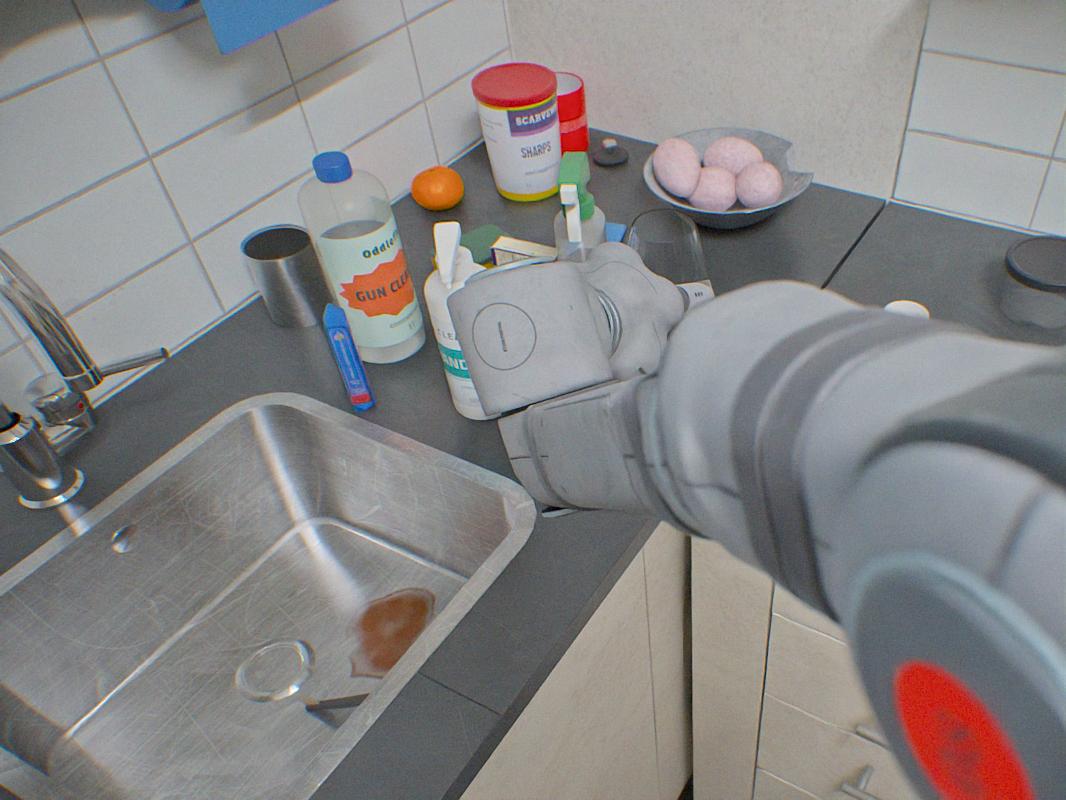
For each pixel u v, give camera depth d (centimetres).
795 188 118.4
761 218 117.9
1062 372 14.4
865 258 117.2
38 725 90.0
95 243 94.8
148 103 94.8
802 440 20.7
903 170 123.3
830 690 106.5
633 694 109.6
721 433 24.1
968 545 13.1
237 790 88.5
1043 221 118.8
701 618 110.0
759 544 24.1
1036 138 112.6
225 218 106.7
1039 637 12.2
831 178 130.2
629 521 87.5
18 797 70.4
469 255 86.5
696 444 25.3
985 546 12.8
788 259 117.5
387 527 106.5
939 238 120.0
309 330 109.0
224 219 106.7
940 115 116.3
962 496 13.2
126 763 90.8
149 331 103.3
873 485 15.4
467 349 52.2
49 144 88.1
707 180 118.7
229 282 110.1
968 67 111.0
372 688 95.5
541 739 88.4
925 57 112.6
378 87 120.0
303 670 96.8
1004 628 12.6
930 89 114.8
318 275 107.3
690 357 25.5
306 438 102.5
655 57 131.3
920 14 110.6
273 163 109.9
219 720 93.6
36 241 89.9
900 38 113.5
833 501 20.0
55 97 87.2
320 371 103.8
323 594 103.9
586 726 98.6
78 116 89.4
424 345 106.7
